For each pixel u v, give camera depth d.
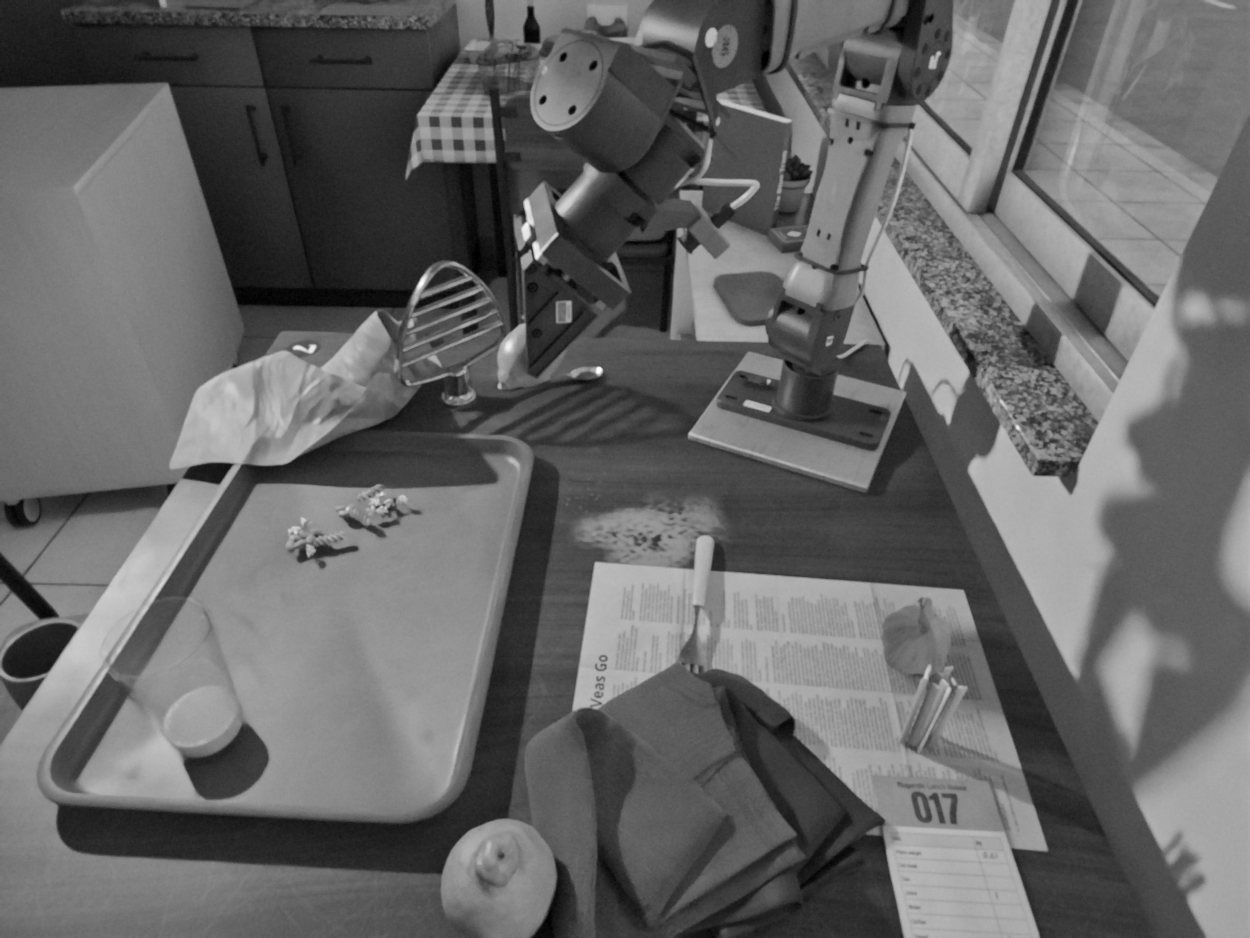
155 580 0.729
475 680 0.642
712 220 0.606
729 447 0.881
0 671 0.889
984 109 0.988
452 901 0.472
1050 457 0.692
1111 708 0.639
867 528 0.795
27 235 1.445
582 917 0.472
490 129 1.842
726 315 1.231
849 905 0.520
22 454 1.711
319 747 0.598
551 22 2.481
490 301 0.911
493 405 0.949
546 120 0.501
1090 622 0.670
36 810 0.561
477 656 0.663
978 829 0.557
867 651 0.677
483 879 0.463
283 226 2.435
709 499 0.825
